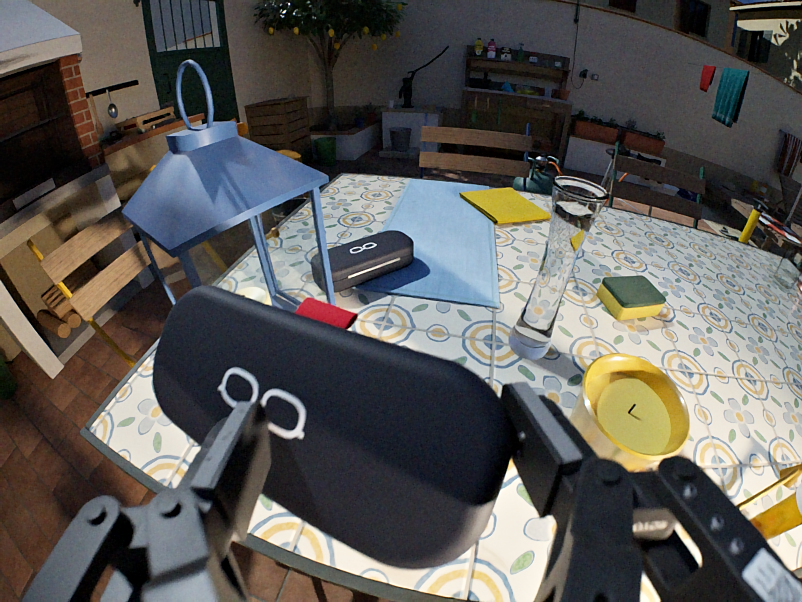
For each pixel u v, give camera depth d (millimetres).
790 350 309
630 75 2845
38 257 411
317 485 85
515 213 631
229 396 105
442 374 84
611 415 223
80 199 1346
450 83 3624
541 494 66
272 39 2966
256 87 2998
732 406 260
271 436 94
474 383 82
